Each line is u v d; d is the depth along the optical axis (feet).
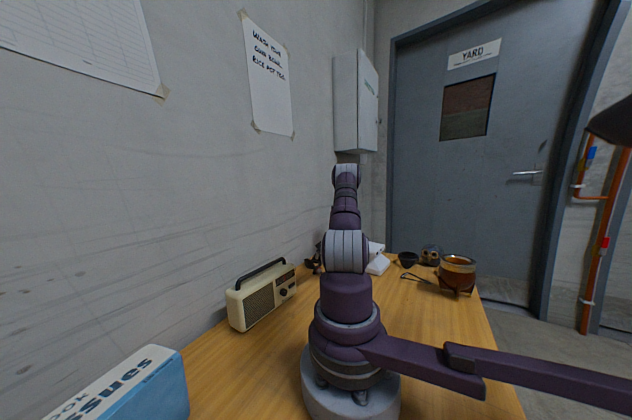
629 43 3.882
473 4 4.566
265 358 1.458
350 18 4.114
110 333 1.293
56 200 1.092
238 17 1.939
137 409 0.932
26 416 1.106
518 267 5.293
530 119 4.718
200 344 1.621
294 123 2.741
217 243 1.854
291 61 2.621
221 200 1.864
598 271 4.467
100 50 1.205
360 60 3.328
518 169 4.940
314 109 3.156
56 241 1.100
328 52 3.435
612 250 4.335
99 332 1.254
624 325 4.771
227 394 1.246
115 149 1.255
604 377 0.823
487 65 4.877
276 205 2.517
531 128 4.734
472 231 5.580
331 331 1.025
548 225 4.764
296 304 2.031
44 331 1.102
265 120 2.275
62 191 1.105
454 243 5.834
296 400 1.187
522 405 3.368
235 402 1.201
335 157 3.900
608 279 4.708
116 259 1.284
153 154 1.410
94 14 1.195
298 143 2.843
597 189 4.251
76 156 1.137
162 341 1.529
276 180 2.492
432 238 6.078
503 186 5.114
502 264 5.425
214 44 1.748
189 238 1.640
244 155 2.059
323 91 3.365
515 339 4.494
